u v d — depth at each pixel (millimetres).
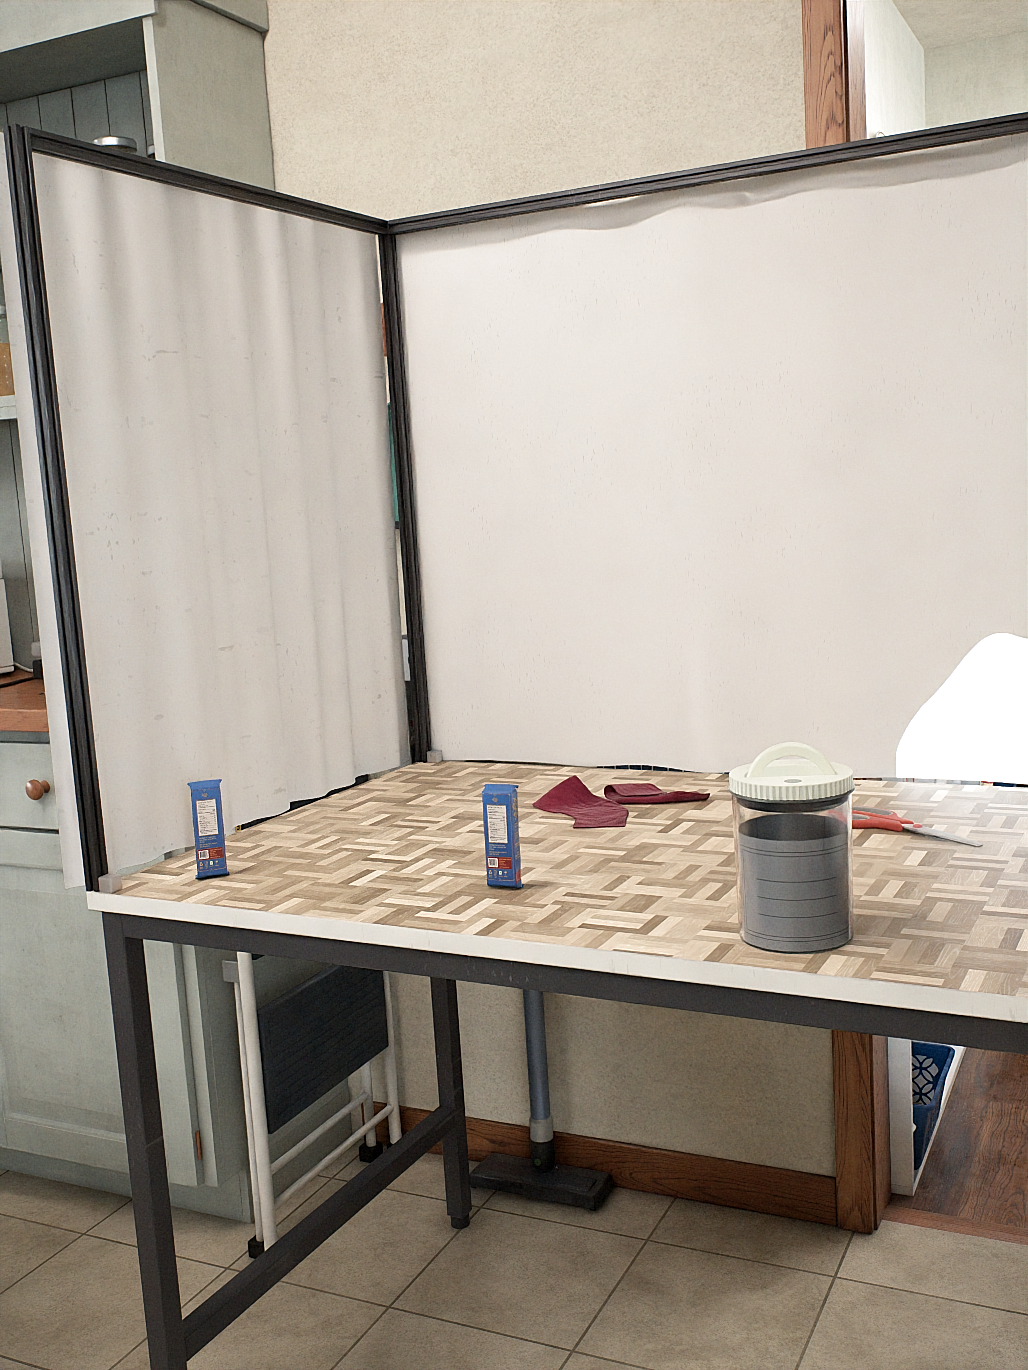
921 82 4044
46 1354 2011
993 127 1676
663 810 1789
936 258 1768
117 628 1640
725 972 1218
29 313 1479
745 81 2015
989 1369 1852
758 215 1859
